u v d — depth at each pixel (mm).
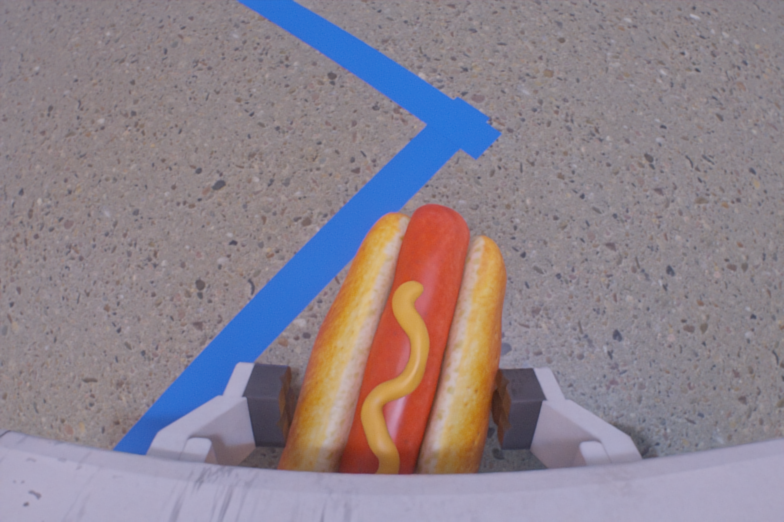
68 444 82
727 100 202
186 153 203
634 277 175
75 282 186
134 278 185
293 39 222
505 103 203
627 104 202
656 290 173
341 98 208
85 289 185
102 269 187
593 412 160
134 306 181
